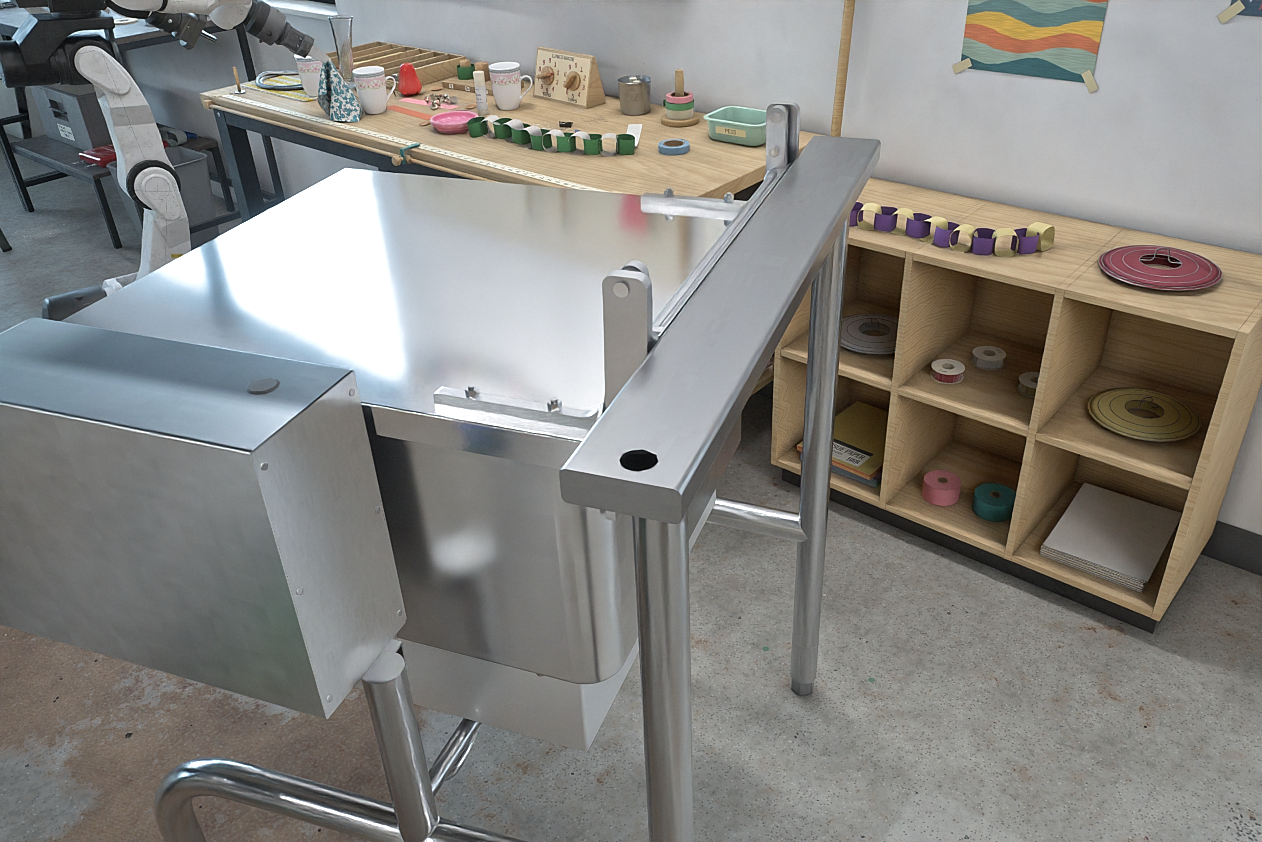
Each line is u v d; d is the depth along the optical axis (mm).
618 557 1177
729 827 1782
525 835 1785
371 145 2639
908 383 2254
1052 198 2217
